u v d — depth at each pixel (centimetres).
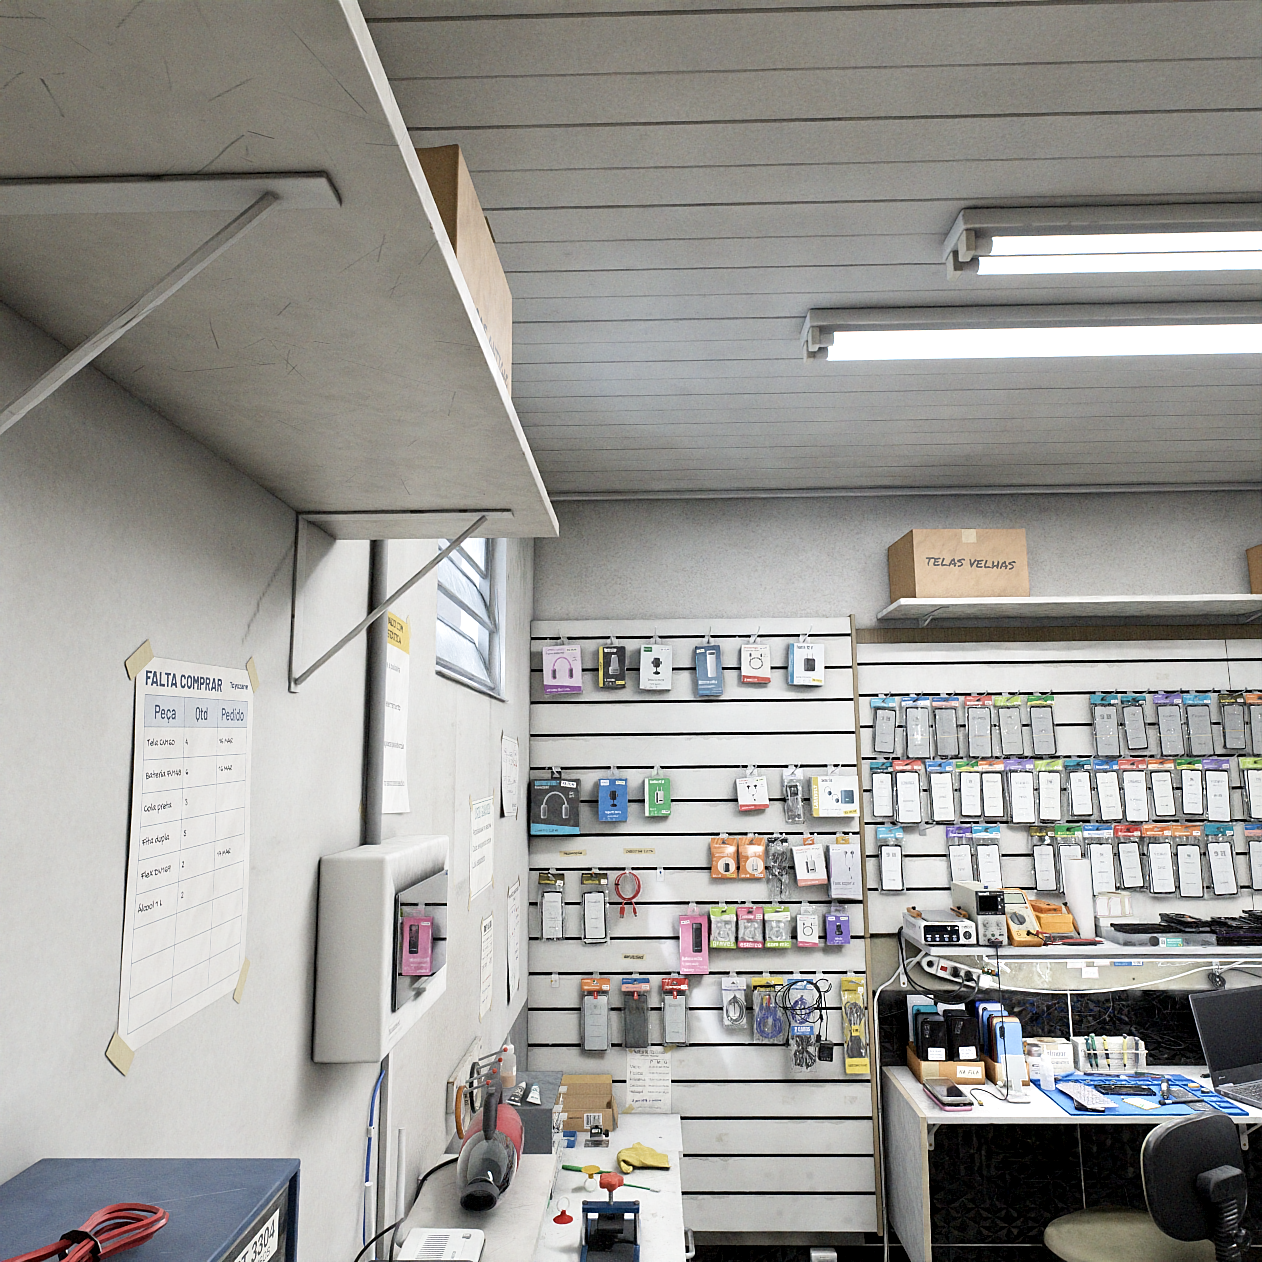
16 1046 56.9
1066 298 186.7
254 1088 90.6
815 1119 279.5
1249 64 124.3
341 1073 115.8
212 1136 81.9
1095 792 297.7
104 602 66.7
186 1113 77.5
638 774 295.7
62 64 37.5
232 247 50.7
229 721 86.0
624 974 288.4
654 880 290.7
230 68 37.8
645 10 114.6
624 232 162.1
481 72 124.6
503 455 85.0
